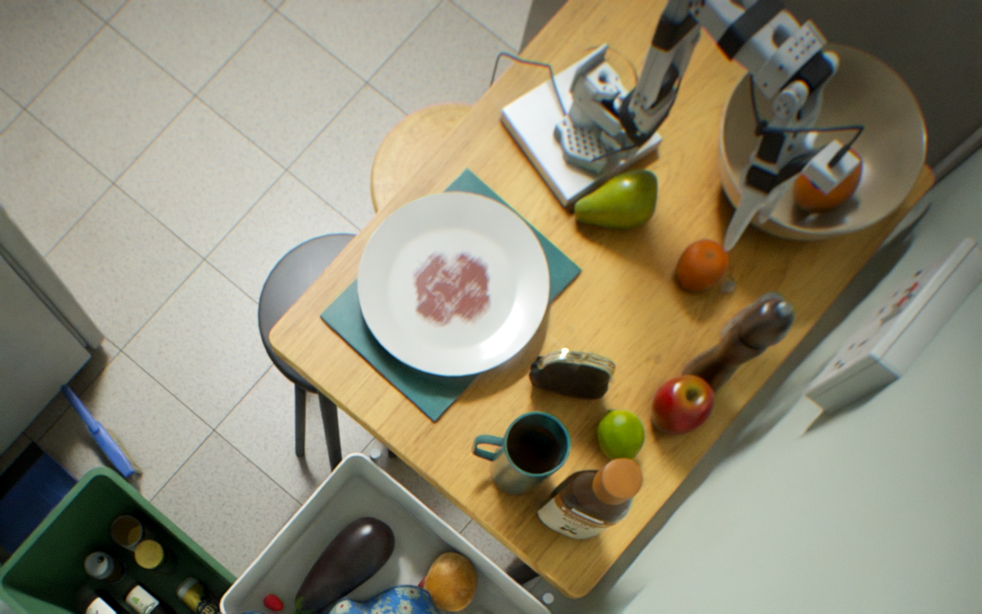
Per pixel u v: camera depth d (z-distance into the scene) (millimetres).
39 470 1607
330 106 1683
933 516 363
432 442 856
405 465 1609
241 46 1697
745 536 587
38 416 1622
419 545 943
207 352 1634
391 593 918
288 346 867
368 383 863
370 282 851
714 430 856
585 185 864
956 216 768
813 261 874
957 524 340
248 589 911
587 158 850
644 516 848
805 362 870
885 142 831
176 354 1633
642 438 808
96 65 1695
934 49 933
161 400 1624
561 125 854
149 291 1646
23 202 1666
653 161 885
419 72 1690
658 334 867
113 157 1675
